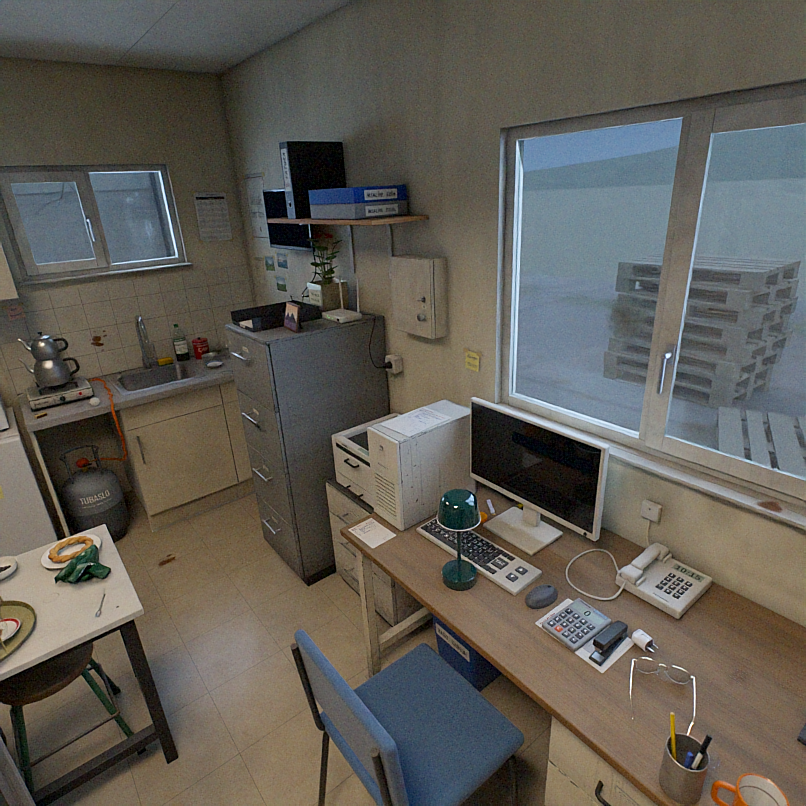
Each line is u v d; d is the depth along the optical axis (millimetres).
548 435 1624
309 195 2244
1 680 1424
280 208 2873
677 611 1418
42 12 2042
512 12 1572
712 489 1453
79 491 2946
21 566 1840
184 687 2184
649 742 1124
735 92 1224
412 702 1543
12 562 1832
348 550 2392
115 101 2926
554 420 1926
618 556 1681
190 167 3251
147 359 3319
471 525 1479
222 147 3333
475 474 1960
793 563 1375
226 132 3323
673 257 1420
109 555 1872
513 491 1821
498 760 1381
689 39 1237
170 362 3408
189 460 3183
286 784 1803
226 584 2756
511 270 1890
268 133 2934
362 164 2344
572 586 1562
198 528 3241
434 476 1879
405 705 1535
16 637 1529
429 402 2440
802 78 1097
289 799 1757
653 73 1317
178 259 3389
